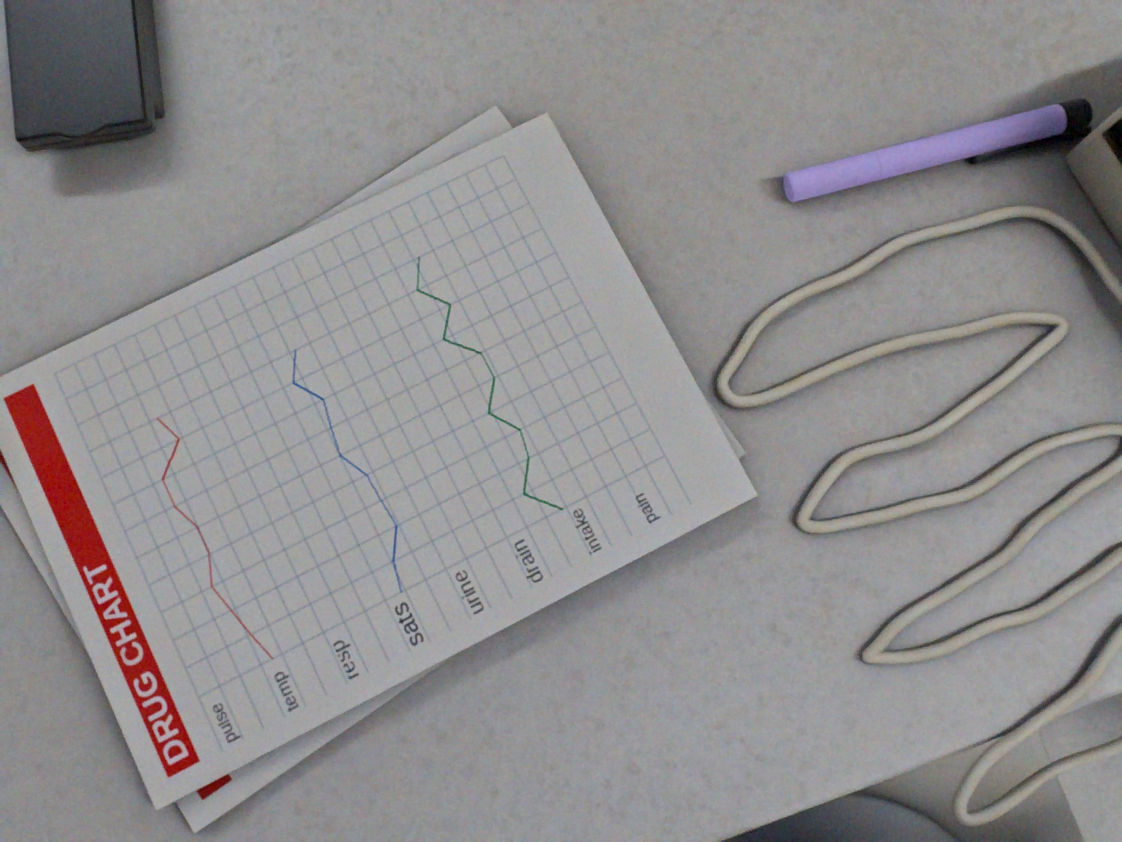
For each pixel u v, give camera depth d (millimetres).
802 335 449
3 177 461
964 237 456
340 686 413
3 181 460
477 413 431
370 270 441
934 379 445
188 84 468
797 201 459
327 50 471
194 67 469
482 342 436
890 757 419
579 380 433
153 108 450
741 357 442
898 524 435
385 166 462
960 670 425
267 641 415
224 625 417
